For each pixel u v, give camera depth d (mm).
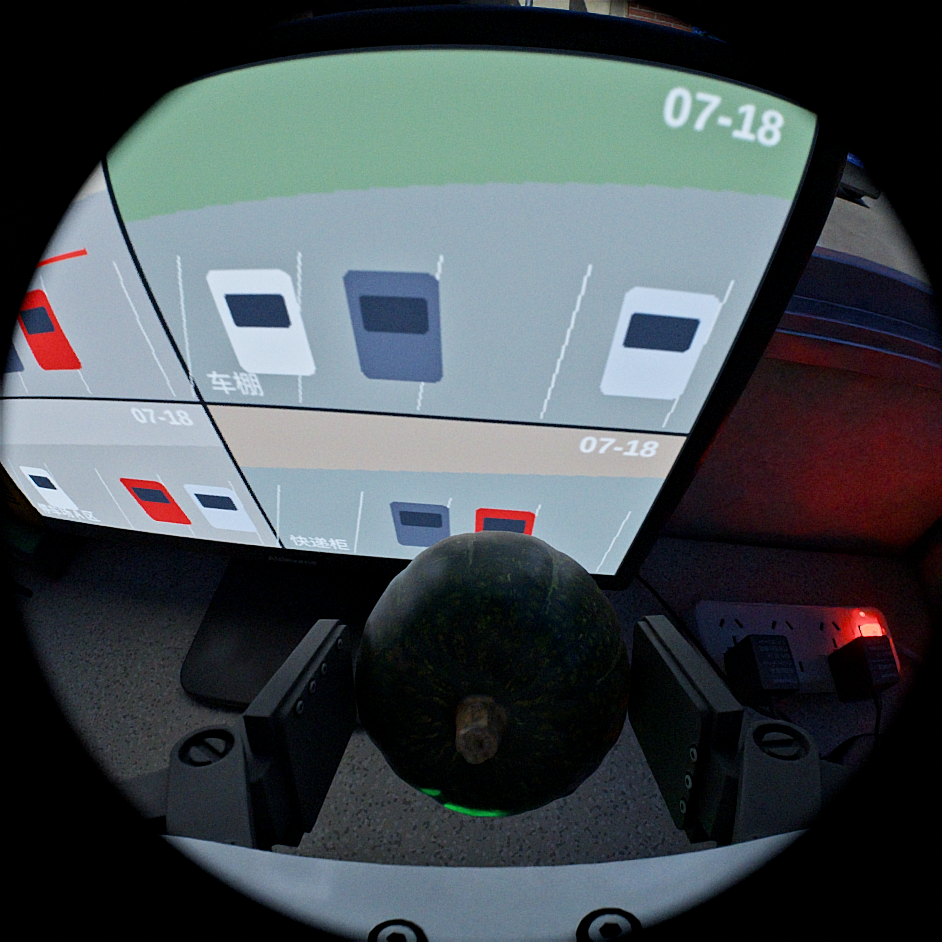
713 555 383
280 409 168
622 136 94
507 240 115
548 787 87
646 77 84
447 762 89
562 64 84
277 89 89
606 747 92
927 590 352
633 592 357
